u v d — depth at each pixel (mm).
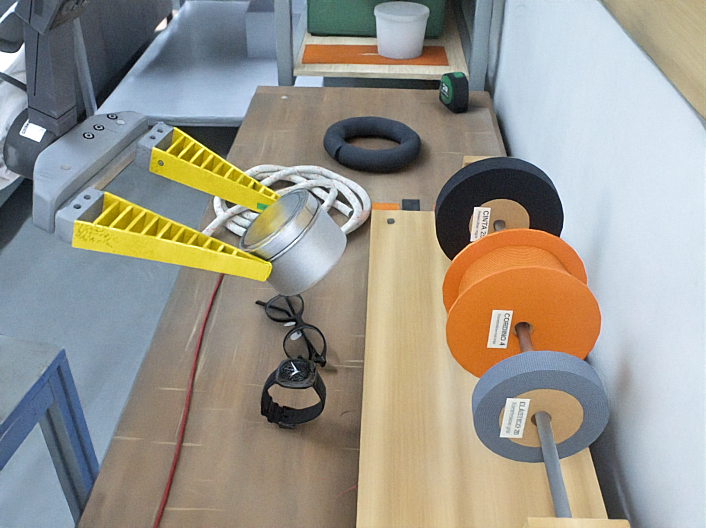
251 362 766
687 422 511
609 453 678
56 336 2123
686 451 511
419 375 701
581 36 823
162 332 802
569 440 527
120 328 2156
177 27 3823
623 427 643
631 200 644
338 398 724
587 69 796
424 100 1355
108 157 492
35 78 452
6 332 2134
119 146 503
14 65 469
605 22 734
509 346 601
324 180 1041
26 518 1610
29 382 818
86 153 474
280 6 1364
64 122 477
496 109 1424
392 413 660
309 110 1312
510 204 709
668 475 540
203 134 3266
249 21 3347
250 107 1317
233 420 699
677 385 531
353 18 1579
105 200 465
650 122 603
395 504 579
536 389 499
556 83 937
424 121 1277
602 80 740
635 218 633
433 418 656
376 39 1598
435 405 669
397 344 738
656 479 563
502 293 570
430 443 631
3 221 2645
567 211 864
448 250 743
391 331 755
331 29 1596
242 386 737
